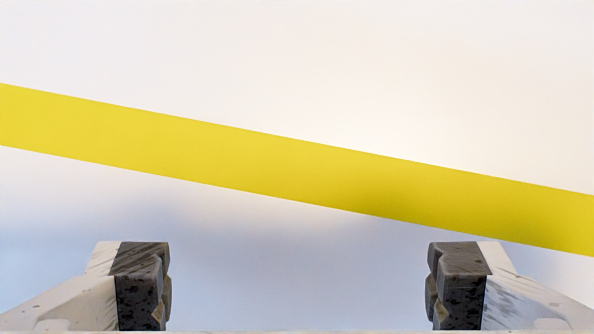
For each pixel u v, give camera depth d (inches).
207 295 9.81
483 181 9.77
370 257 9.80
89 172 9.76
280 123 9.75
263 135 9.74
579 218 9.79
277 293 9.81
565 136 9.76
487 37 9.72
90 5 9.69
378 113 9.75
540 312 5.53
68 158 9.75
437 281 6.24
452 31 9.72
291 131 9.75
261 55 9.72
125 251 6.27
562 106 9.75
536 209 9.78
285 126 9.75
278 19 9.71
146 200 9.77
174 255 9.79
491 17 9.71
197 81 9.73
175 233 9.79
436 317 6.28
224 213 9.78
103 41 9.71
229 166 9.75
